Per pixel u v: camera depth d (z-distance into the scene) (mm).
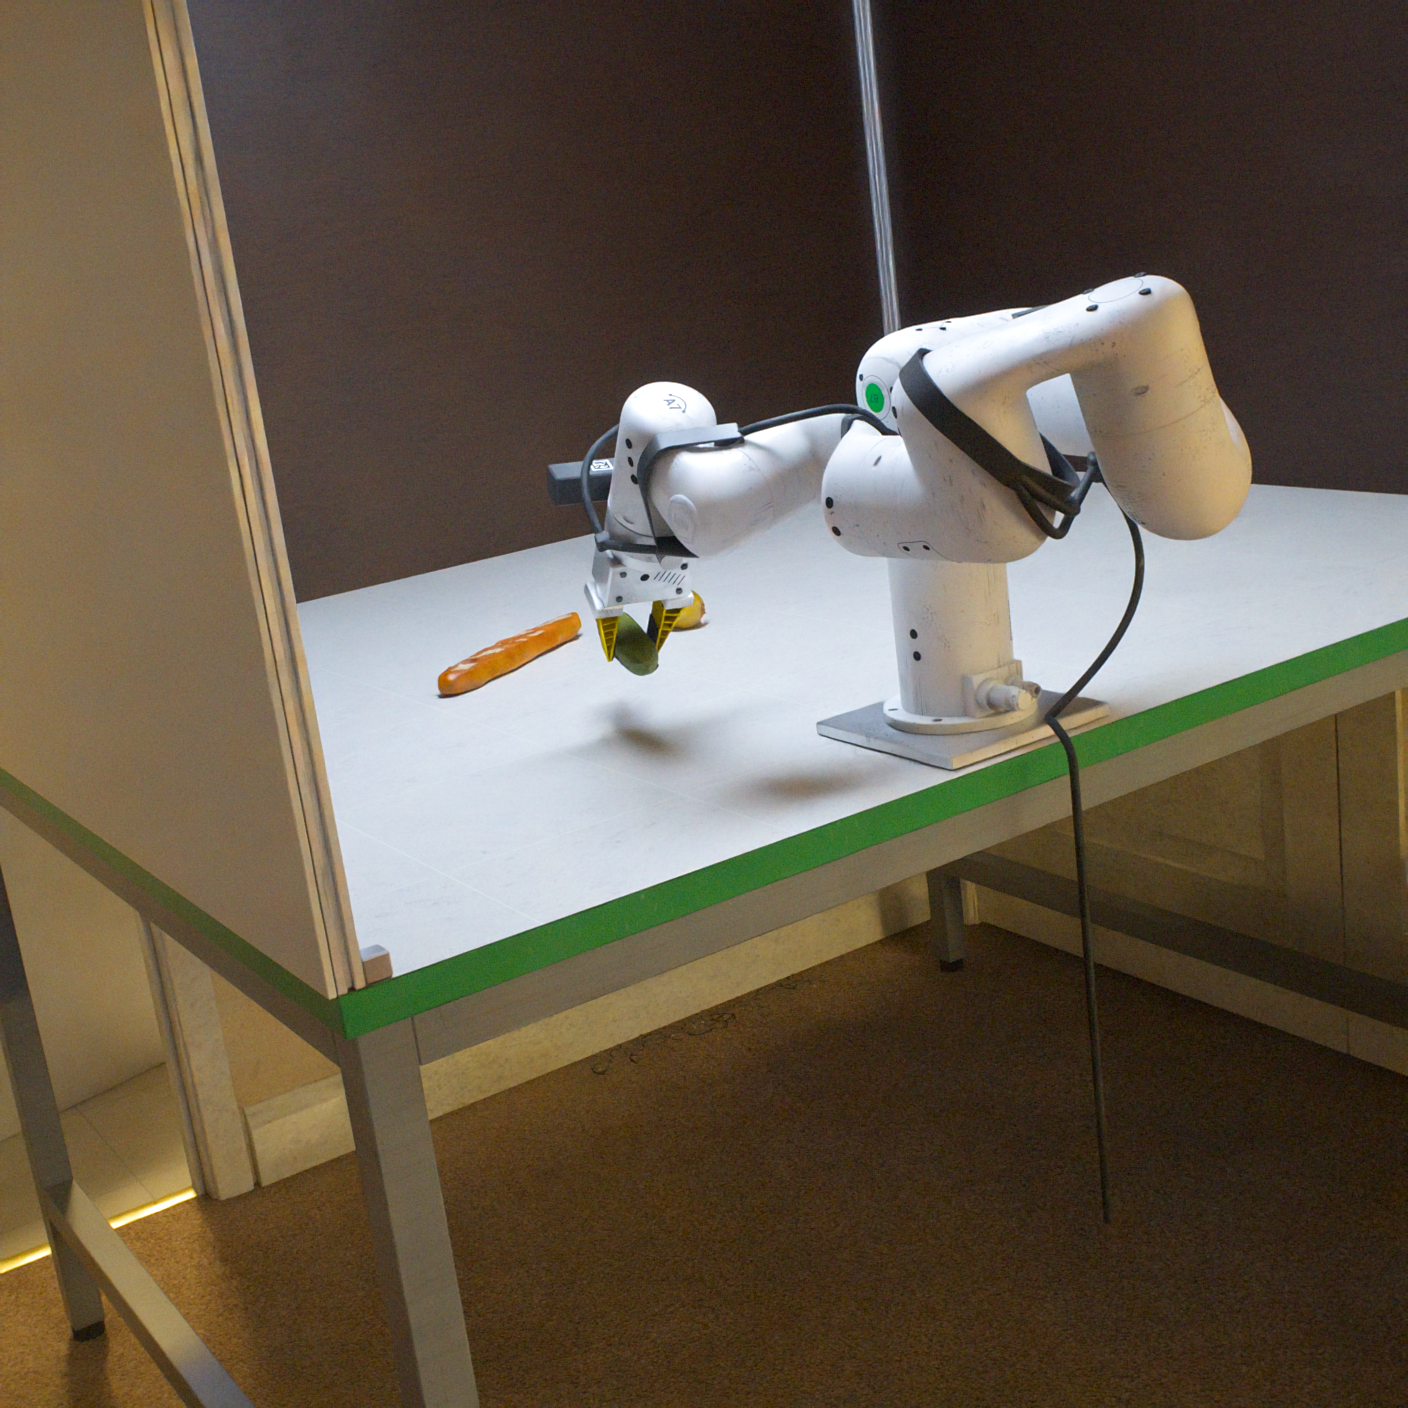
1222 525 1226
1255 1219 2329
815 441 1449
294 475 2429
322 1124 2769
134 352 1178
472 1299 2378
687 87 2665
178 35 1038
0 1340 2425
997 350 1185
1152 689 1596
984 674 1501
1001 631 1511
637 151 2636
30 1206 2763
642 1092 2866
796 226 2803
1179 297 1168
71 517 1395
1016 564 2137
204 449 1113
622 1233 2484
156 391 1161
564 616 2061
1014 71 2588
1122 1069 2744
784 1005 3102
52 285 1289
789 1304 2280
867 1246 2381
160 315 1120
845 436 1345
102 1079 3106
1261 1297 2175
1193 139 2365
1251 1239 2289
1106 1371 2081
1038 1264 2295
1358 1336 2084
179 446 1150
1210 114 2334
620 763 1584
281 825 1166
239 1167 2711
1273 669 1623
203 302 1065
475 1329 2313
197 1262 2550
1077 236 2566
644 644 1605
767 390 2818
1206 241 2387
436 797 1557
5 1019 2278
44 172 1241
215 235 1065
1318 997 2476
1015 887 2941
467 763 1642
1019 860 3191
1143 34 2389
